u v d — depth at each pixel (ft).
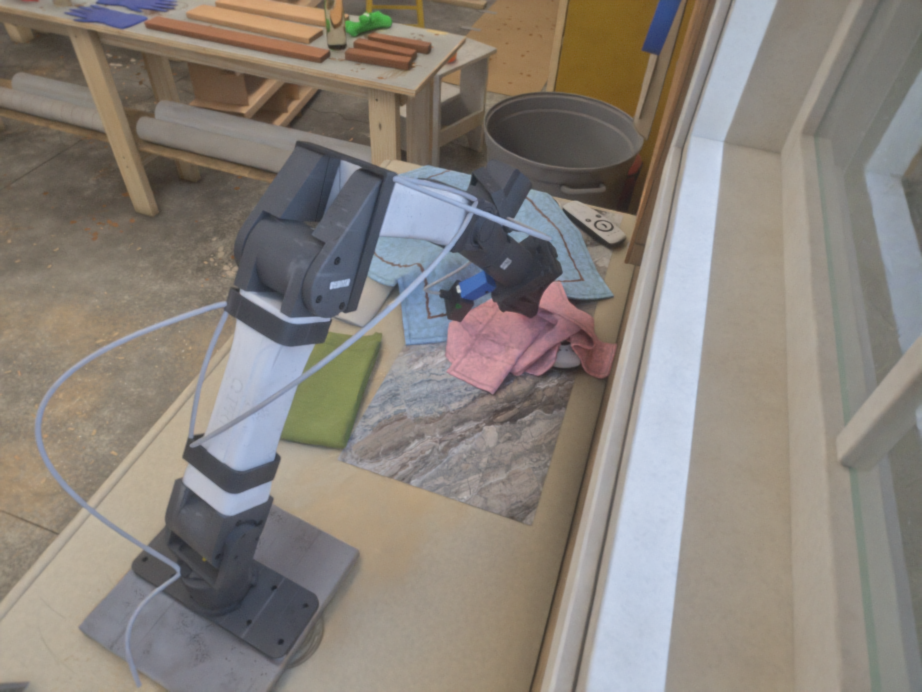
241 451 1.774
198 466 1.826
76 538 2.318
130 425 6.203
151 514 2.400
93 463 5.884
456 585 2.272
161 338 7.035
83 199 8.797
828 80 1.765
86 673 2.007
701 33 2.236
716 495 1.151
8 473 5.763
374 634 2.138
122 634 2.050
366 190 1.613
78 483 5.731
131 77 11.519
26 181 9.033
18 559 5.214
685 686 0.922
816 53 1.850
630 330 1.624
